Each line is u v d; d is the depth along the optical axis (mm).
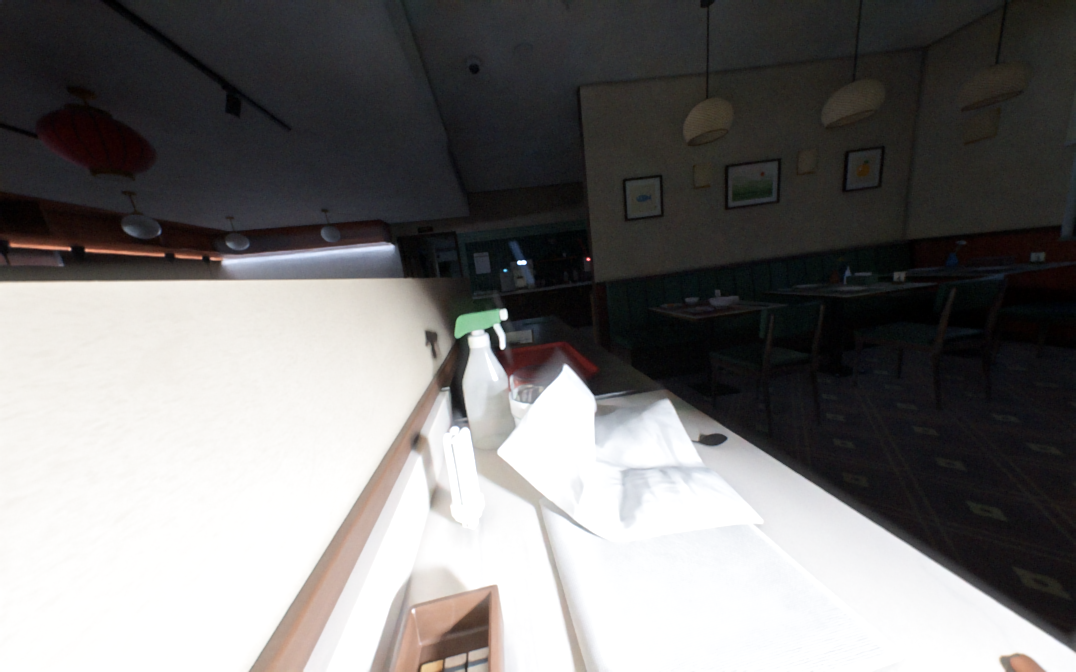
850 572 299
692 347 3010
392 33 1622
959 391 2305
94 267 5630
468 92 2914
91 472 130
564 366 510
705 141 2517
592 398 516
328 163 3055
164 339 161
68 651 119
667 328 3241
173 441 159
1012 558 1187
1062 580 1109
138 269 5704
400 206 4886
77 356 130
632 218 3259
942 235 3402
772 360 2013
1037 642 244
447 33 2230
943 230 3391
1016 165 2932
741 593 285
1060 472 1539
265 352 222
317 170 3195
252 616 190
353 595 247
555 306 6010
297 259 5959
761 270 3439
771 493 395
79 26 1459
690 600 283
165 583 149
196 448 169
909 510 1405
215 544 173
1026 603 1054
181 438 162
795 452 1828
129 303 149
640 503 375
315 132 2475
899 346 2225
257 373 212
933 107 3362
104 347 138
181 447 162
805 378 2754
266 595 200
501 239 6335
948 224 3353
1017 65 2466
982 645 244
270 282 236
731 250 3468
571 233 6487
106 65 1682
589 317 6127
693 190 3315
